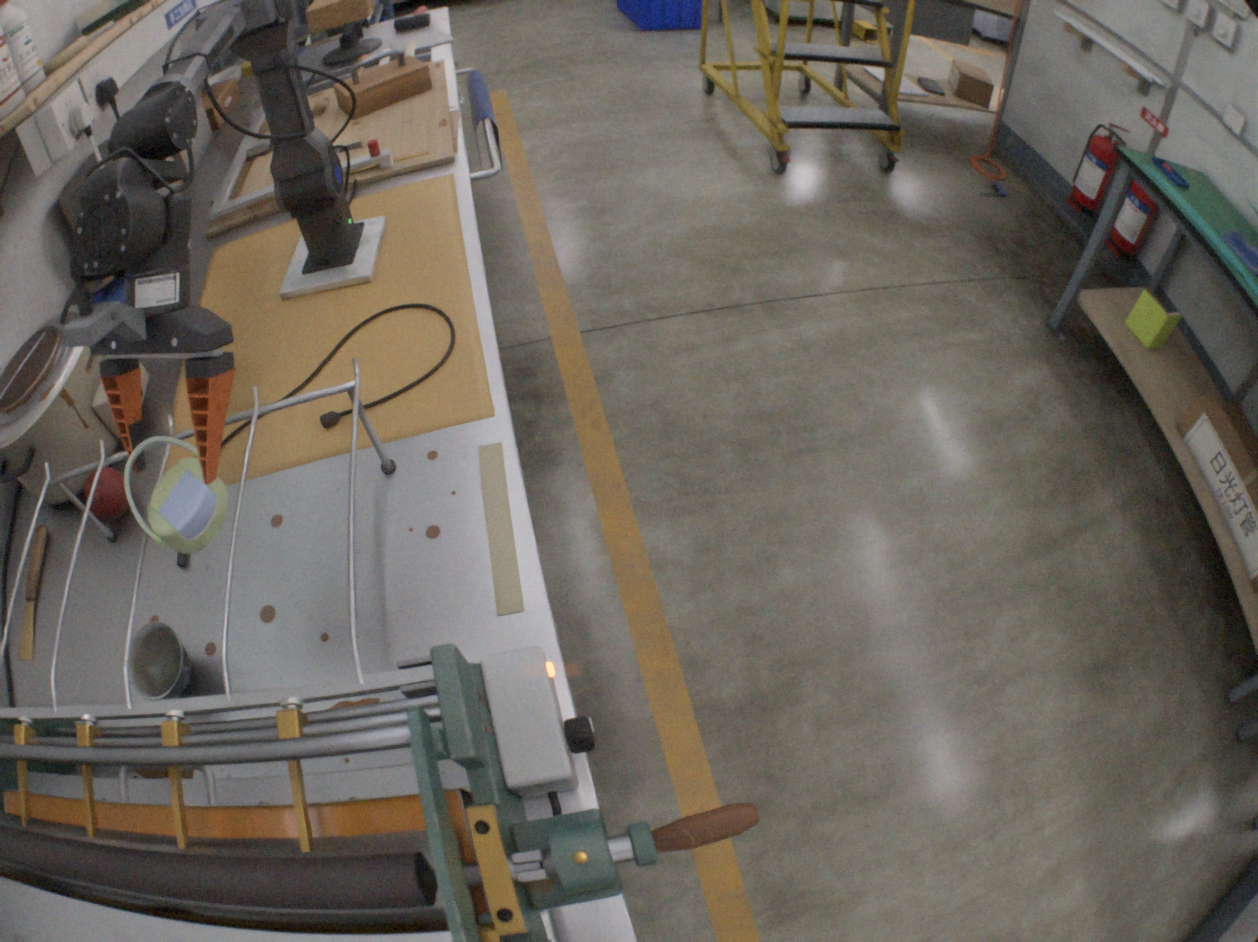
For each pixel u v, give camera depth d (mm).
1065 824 1064
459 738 333
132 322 346
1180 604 1322
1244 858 815
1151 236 1760
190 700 352
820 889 1077
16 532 607
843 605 1414
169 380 731
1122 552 1433
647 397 1730
